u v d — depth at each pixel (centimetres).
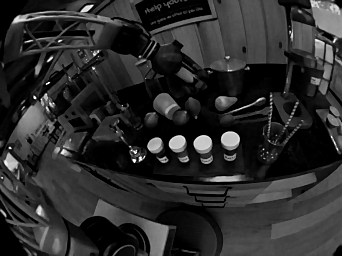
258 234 63.9
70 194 146.4
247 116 45.4
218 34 51.4
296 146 29.3
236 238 69.2
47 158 290.5
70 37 14.4
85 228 17.1
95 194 138.5
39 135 352.1
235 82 50.0
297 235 42.0
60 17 6.5
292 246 36.6
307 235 34.2
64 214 115.0
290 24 19.4
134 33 22.9
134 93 90.4
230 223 81.4
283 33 37.9
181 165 39.1
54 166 229.9
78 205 127.7
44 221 5.7
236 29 46.7
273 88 52.0
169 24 50.2
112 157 52.0
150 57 29.3
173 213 78.3
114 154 53.0
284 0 12.7
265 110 41.5
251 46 51.3
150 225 30.2
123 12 45.3
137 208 114.4
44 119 417.1
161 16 47.2
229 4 36.9
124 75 80.3
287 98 40.5
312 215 45.7
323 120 28.3
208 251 51.4
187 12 44.2
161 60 28.7
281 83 52.9
